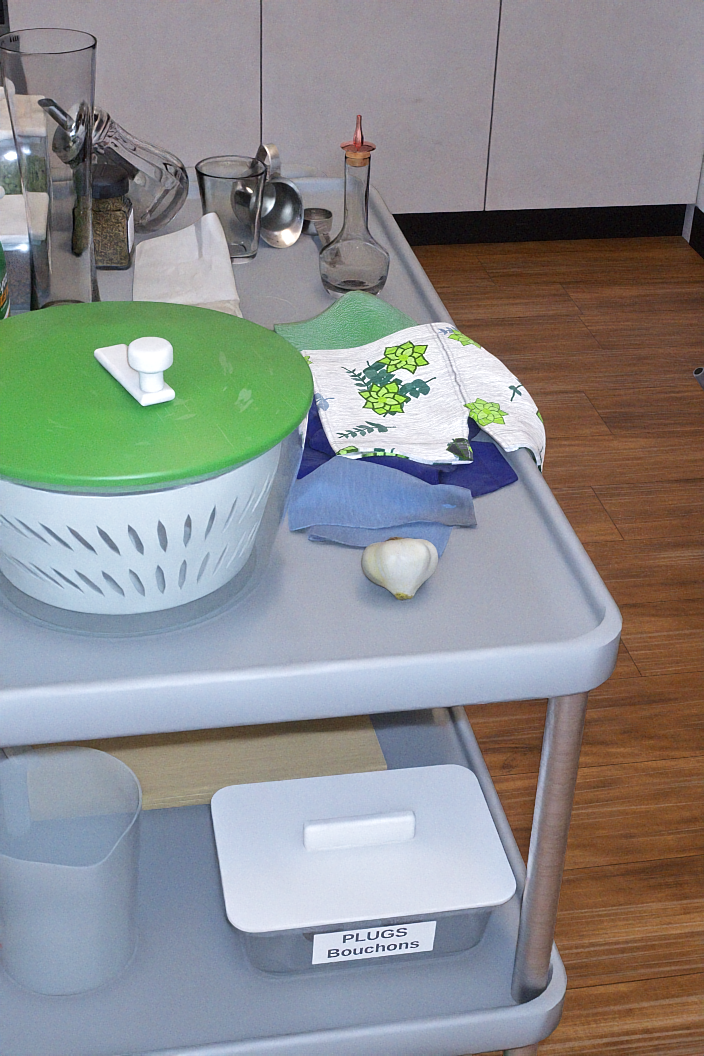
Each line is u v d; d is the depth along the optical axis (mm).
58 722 865
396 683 894
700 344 3250
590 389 3049
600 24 3426
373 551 955
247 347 965
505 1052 1138
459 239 3701
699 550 2543
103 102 3318
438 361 1183
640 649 2298
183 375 917
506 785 2026
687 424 2932
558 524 1026
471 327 3289
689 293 3489
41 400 885
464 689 906
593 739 2113
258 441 870
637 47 3470
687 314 3385
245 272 1425
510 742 2102
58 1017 1079
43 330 972
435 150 3513
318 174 1647
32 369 918
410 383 1173
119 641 923
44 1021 1076
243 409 894
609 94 3517
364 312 1253
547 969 1087
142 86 3315
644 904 1849
